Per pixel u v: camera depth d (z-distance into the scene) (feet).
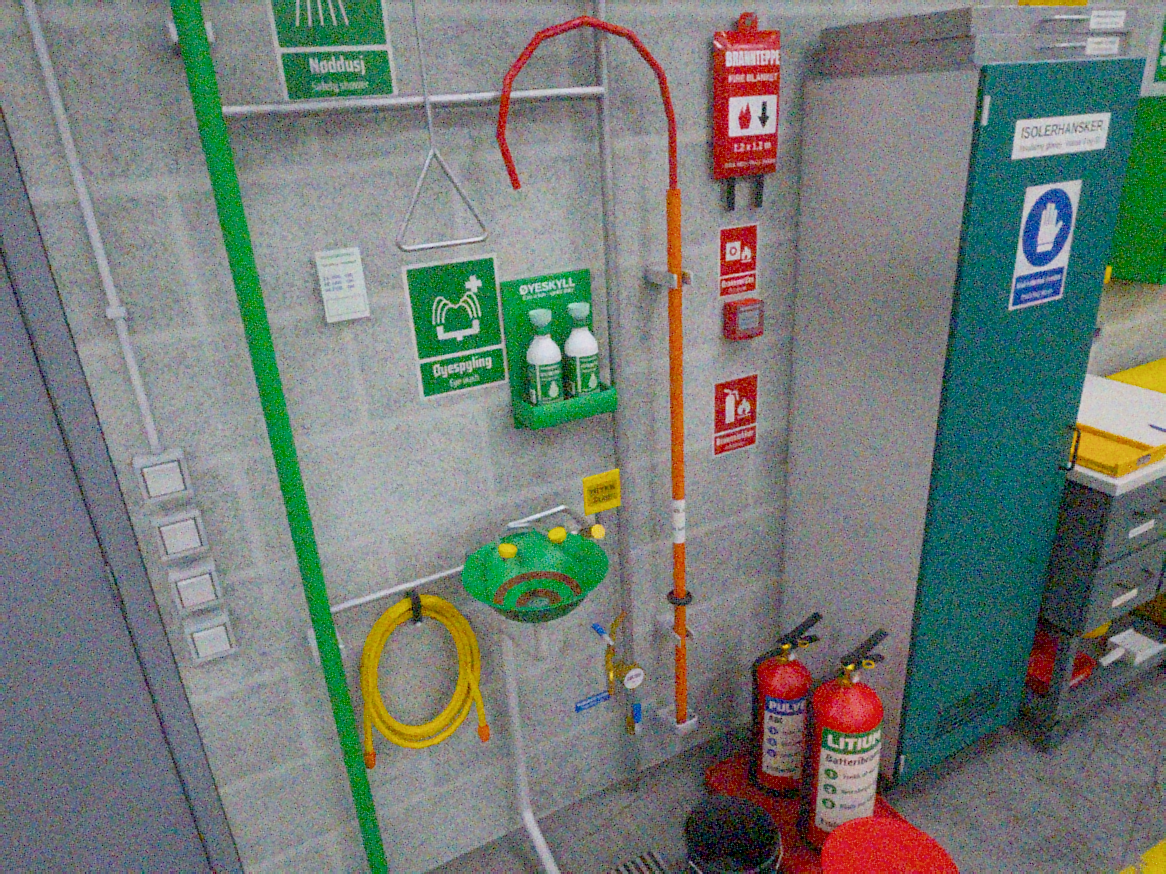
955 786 7.341
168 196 4.352
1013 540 6.564
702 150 5.836
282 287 4.781
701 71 5.626
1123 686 8.403
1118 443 6.981
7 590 4.620
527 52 4.708
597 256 5.712
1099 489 6.517
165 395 4.668
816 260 6.366
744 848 6.703
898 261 5.651
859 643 6.976
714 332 6.430
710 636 7.583
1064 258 5.665
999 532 6.423
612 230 5.468
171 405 4.701
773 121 5.869
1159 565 7.287
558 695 6.906
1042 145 5.171
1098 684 7.899
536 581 5.404
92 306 4.350
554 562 5.460
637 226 5.786
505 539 5.476
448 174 3.959
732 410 6.786
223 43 4.244
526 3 4.914
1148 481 6.590
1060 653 7.237
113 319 4.359
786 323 6.761
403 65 4.699
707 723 7.981
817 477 6.964
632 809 7.321
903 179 5.452
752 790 7.294
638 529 6.724
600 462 6.313
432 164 4.962
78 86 4.012
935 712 6.868
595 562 5.226
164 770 5.439
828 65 5.785
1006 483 6.243
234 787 5.712
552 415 5.533
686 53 5.527
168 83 4.186
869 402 6.214
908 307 5.667
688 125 5.716
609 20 5.195
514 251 5.403
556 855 6.914
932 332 5.534
